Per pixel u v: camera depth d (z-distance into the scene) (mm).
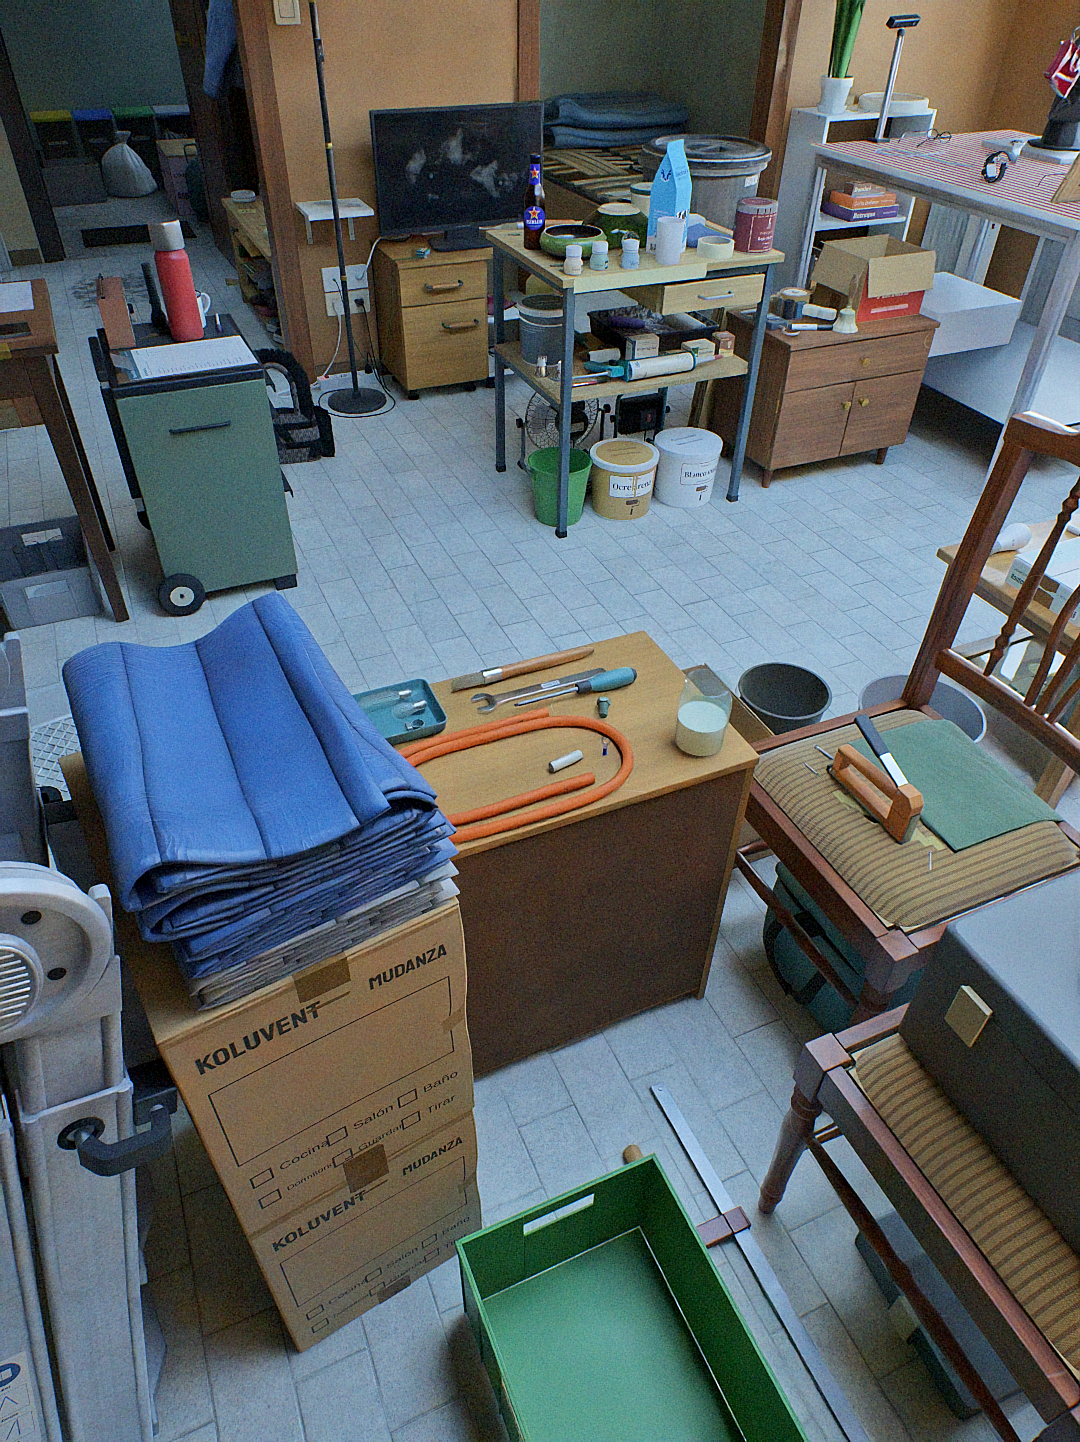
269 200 3383
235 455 2386
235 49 3758
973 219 4284
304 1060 882
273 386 2420
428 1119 1073
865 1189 1424
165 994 794
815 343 2853
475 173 3419
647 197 2795
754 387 2865
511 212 3552
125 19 6321
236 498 2455
